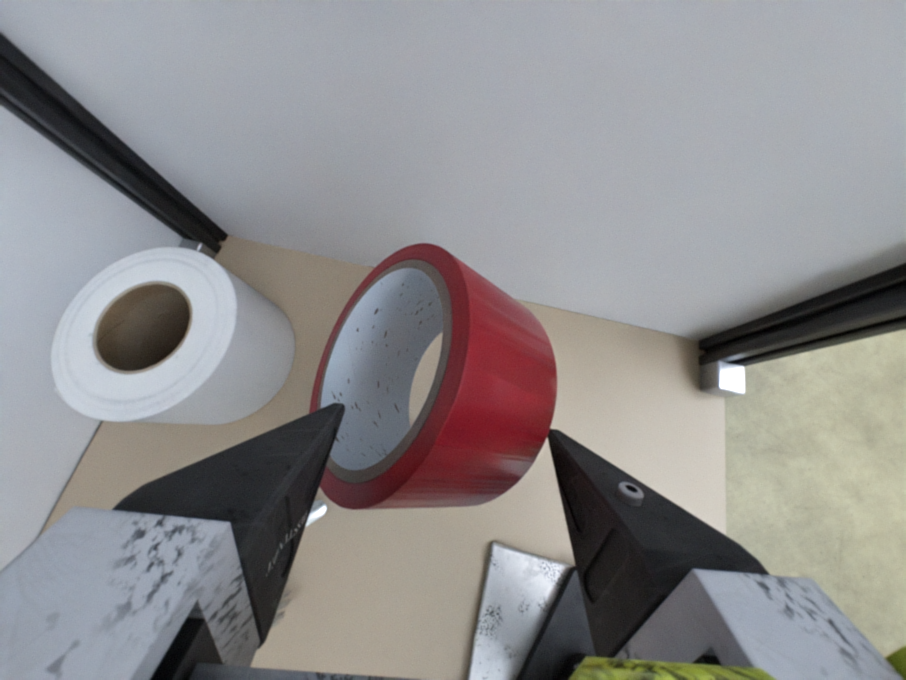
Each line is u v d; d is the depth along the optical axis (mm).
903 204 160
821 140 143
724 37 120
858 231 181
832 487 1041
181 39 175
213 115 223
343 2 140
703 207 193
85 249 291
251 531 55
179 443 331
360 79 172
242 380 284
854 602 942
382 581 290
